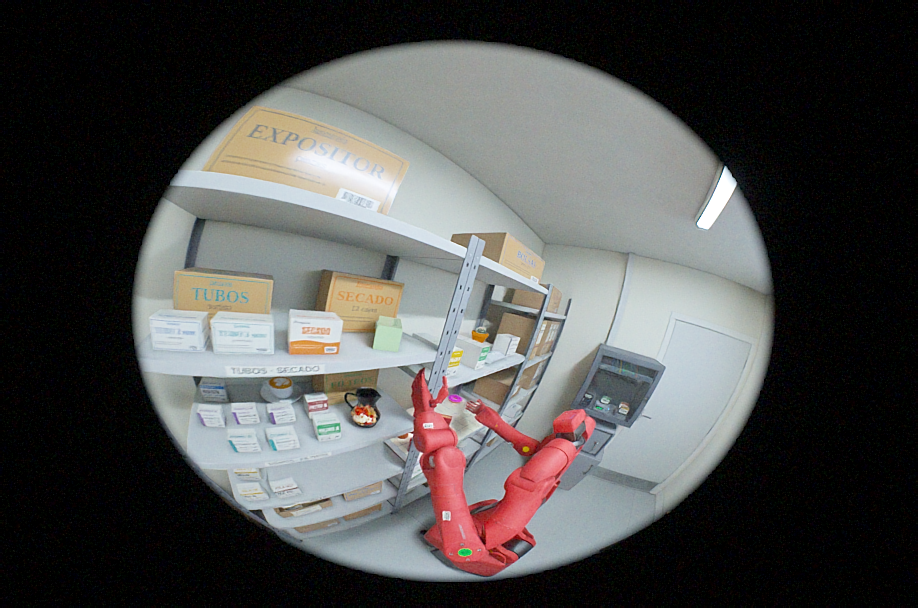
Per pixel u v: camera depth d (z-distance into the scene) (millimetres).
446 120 524
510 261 818
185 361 138
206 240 304
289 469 433
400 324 553
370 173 336
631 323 1407
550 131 467
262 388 498
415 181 787
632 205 744
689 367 966
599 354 1255
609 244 1414
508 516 239
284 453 305
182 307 198
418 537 582
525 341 1305
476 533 206
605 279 1586
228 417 302
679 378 1016
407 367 729
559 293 1548
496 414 919
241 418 316
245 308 339
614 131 322
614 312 1520
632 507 599
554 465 351
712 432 545
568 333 1791
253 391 478
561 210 1155
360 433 509
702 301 934
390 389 1071
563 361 1790
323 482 447
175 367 118
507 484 344
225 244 365
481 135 603
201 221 258
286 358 310
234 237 381
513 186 1026
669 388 1063
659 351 1192
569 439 452
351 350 451
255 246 450
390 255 830
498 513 258
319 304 573
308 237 578
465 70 217
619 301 1494
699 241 639
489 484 1263
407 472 694
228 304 301
